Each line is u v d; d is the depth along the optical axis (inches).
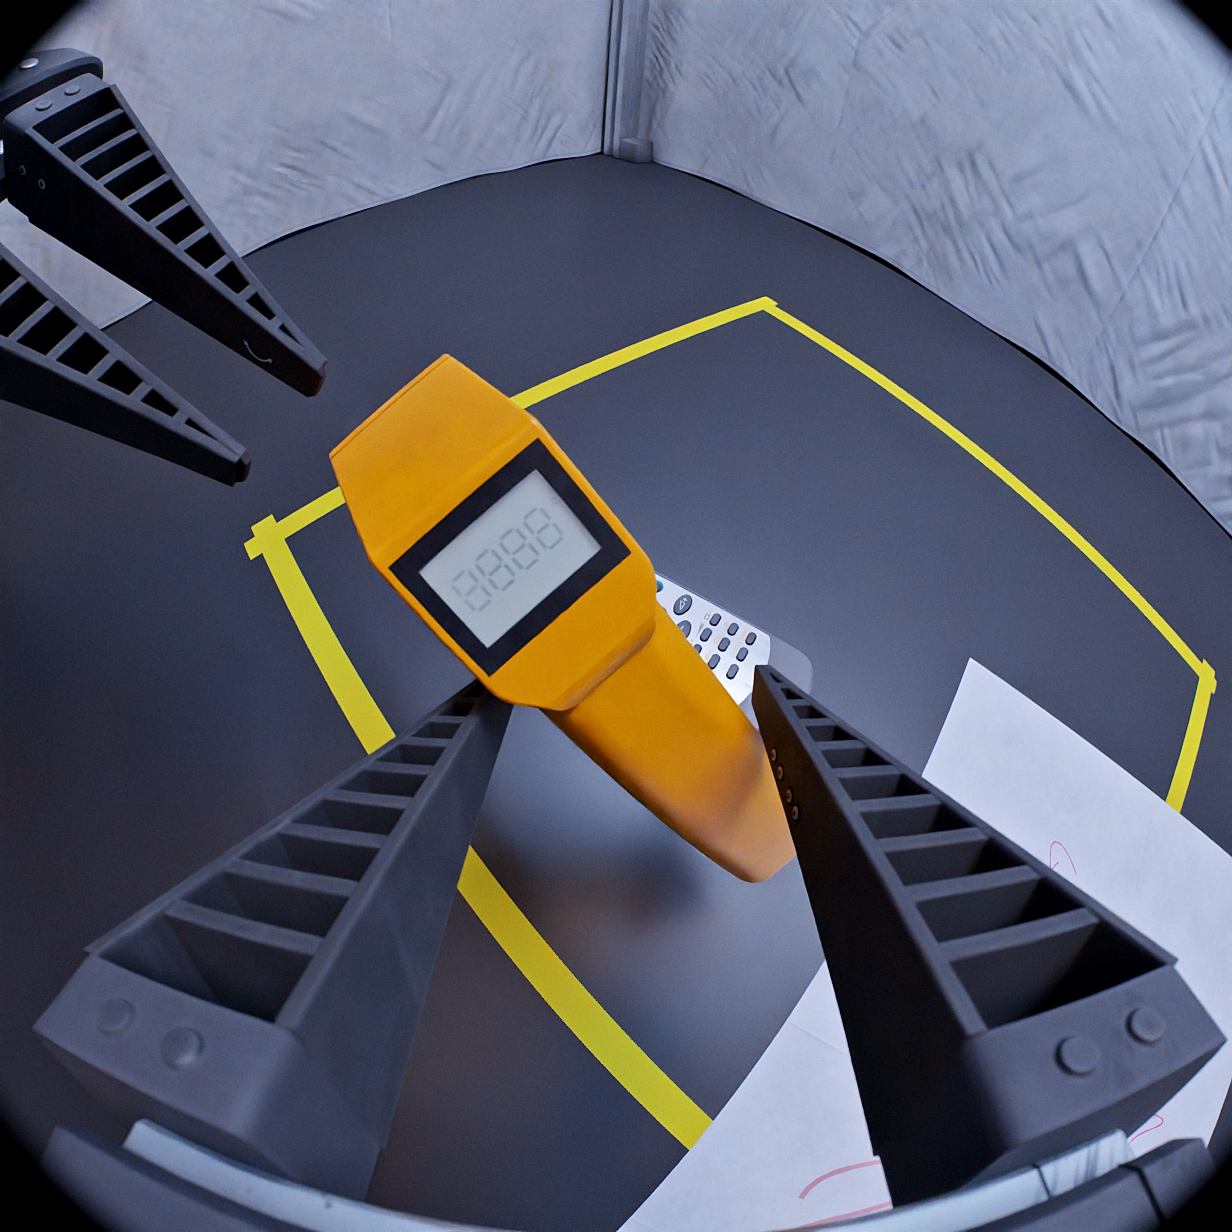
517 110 25.82
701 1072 7.75
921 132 19.01
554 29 22.87
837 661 12.21
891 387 18.12
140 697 10.34
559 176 28.13
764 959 8.88
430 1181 6.25
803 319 20.07
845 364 18.58
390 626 11.91
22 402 2.91
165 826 8.97
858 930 2.61
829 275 22.77
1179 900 9.04
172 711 10.29
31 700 9.78
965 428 17.39
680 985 8.59
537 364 17.12
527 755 10.67
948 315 22.25
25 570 11.77
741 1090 7.55
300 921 2.38
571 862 9.66
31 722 9.49
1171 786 10.71
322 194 23.11
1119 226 14.91
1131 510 16.36
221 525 13.07
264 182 20.63
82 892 7.81
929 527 14.63
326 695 10.93
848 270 23.41
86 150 2.82
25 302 2.57
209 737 10.12
